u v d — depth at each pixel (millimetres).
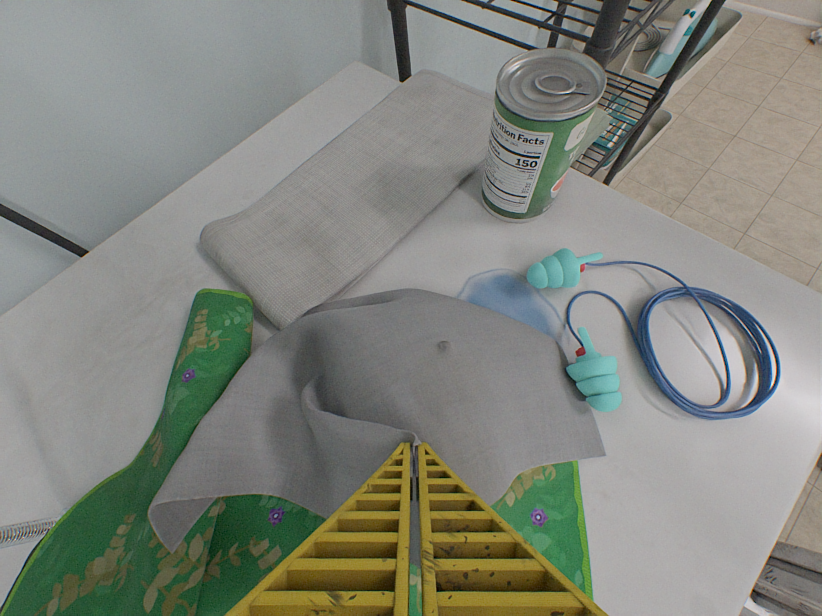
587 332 213
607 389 195
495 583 75
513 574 75
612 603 175
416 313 201
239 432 200
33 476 238
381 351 176
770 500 185
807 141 1290
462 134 316
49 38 307
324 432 166
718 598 171
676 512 188
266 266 267
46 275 418
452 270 268
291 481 208
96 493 201
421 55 645
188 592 158
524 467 184
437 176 299
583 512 191
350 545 85
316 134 355
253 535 189
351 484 163
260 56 443
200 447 181
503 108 203
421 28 606
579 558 183
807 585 275
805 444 194
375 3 513
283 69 474
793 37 1534
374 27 537
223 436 191
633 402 213
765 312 227
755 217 1182
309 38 474
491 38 767
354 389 171
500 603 67
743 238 1154
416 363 171
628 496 193
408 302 214
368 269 276
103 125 371
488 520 93
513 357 203
